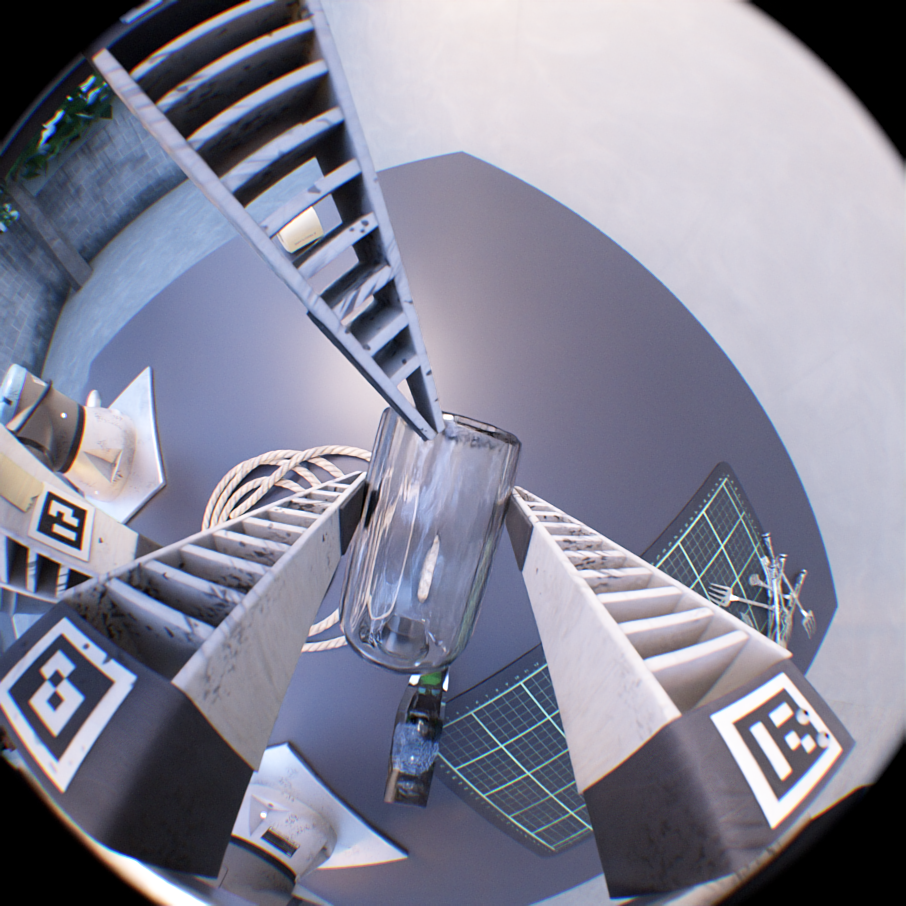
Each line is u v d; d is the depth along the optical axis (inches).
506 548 10.01
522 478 10.72
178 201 89.84
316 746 7.57
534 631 9.14
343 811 6.21
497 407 11.52
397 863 5.18
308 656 8.79
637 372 12.09
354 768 7.32
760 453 10.93
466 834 6.08
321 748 7.56
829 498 10.10
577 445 11.07
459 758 7.53
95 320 63.82
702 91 4.27
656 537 9.97
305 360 12.25
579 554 2.42
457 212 15.55
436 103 18.87
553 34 6.37
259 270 14.38
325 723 7.96
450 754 7.59
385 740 7.83
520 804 6.61
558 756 7.38
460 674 8.72
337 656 8.85
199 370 12.33
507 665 8.79
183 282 14.81
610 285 13.74
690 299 15.47
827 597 7.96
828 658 9.07
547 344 12.42
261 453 11.02
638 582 2.10
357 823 5.99
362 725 8.01
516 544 3.46
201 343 12.87
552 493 10.55
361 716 8.14
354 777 7.16
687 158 8.70
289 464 10.25
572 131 13.13
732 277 11.61
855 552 7.76
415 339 2.06
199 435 11.28
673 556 9.63
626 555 2.40
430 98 18.66
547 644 2.20
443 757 7.55
